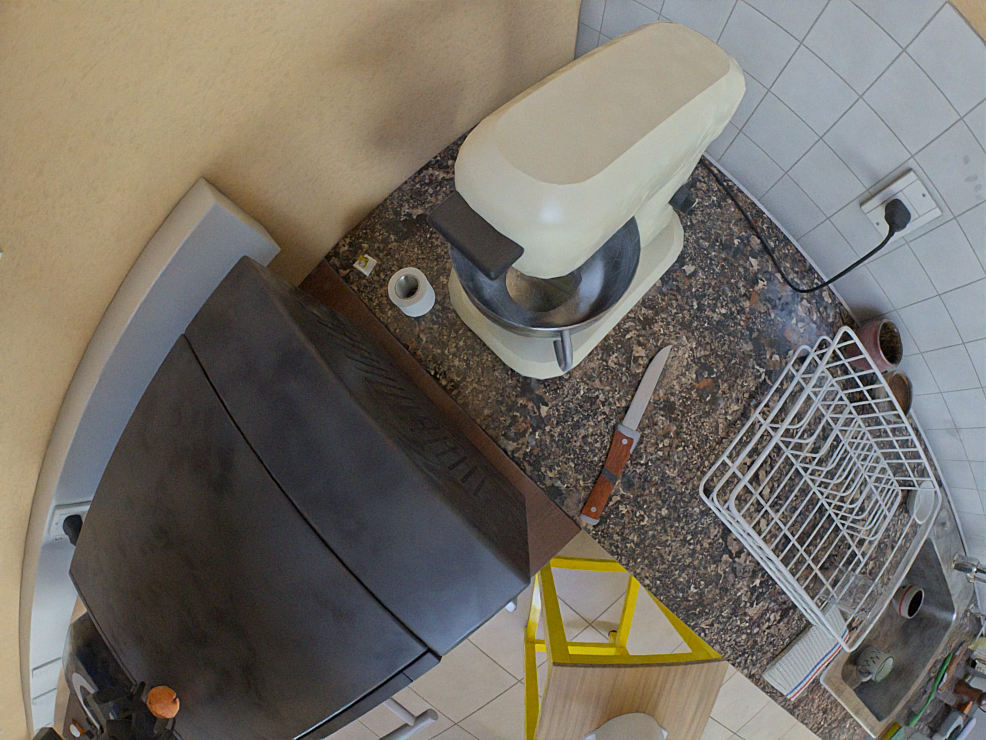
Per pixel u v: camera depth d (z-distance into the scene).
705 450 0.517
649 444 0.521
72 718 0.429
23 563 0.244
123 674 0.238
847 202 0.396
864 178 0.342
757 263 0.546
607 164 0.218
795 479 0.505
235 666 0.215
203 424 0.238
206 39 0.181
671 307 0.542
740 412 0.521
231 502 0.231
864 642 0.599
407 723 0.226
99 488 0.235
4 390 0.174
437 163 0.580
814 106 0.330
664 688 0.585
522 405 0.532
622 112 0.223
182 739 0.201
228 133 0.281
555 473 0.521
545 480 0.520
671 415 0.524
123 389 0.313
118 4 0.087
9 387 0.180
